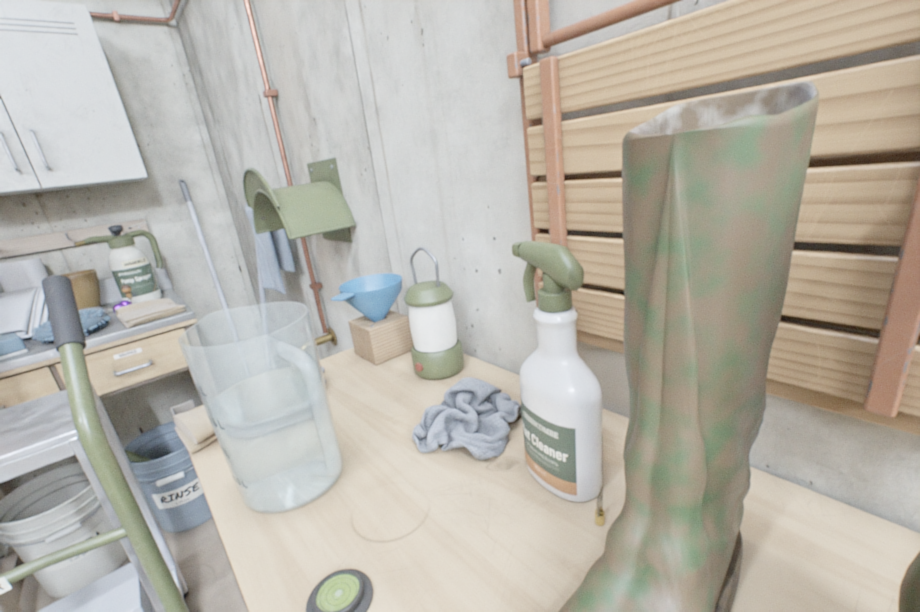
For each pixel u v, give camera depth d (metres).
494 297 0.730
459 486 0.499
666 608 0.260
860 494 0.405
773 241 0.221
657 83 0.383
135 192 1.774
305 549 0.440
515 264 0.667
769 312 0.243
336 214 1.014
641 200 0.233
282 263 1.422
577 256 0.511
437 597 0.373
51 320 0.574
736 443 0.263
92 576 1.532
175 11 1.623
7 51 1.311
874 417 0.354
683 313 0.231
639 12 0.394
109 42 1.639
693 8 0.389
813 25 0.296
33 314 1.433
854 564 0.355
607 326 0.510
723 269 0.219
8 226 1.568
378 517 0.469
